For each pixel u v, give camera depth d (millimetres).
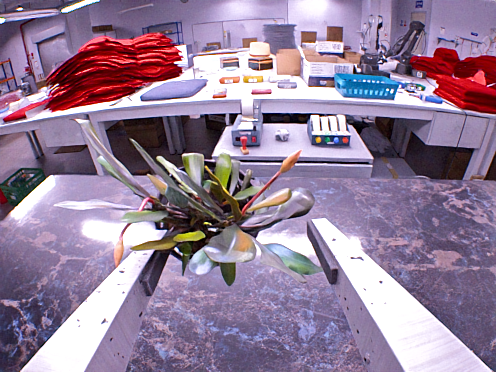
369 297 53
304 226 517
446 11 5134
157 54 1635
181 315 358
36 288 378
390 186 616
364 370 268
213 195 128
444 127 1101
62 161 2789
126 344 53
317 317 346
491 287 327
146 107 1231
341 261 69
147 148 2889
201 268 62
